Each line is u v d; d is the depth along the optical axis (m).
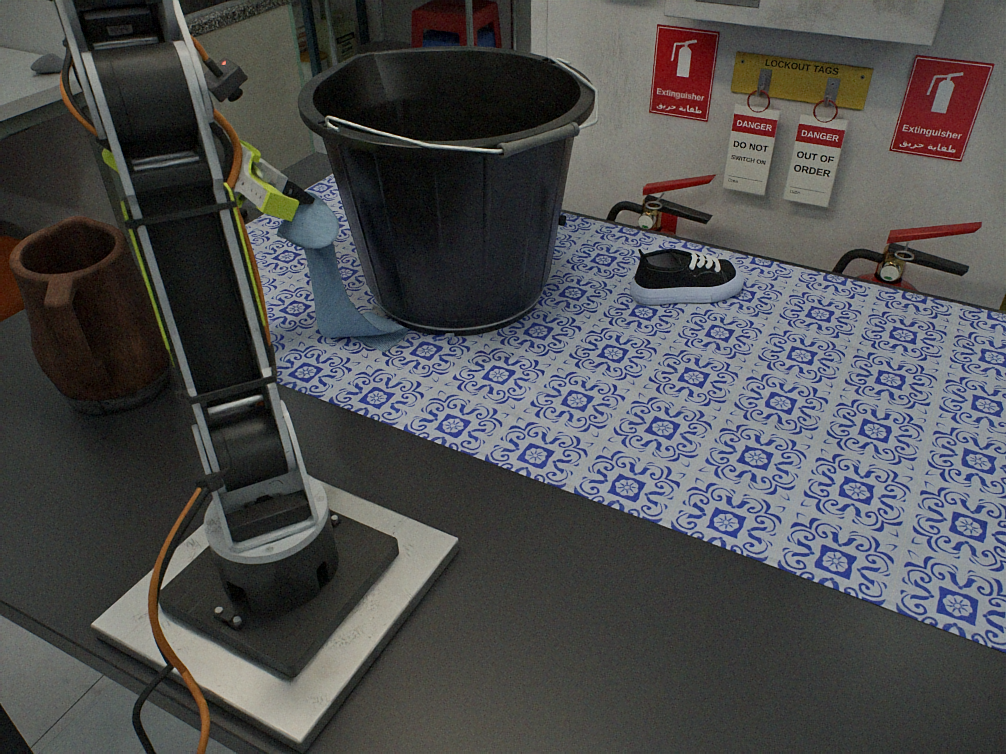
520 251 0.966
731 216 1.445
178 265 0.595
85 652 0.684
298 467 0.643
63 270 0.902
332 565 0.692
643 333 1.035
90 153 2.112
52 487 0.826
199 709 0.619
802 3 1.116
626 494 0.816
